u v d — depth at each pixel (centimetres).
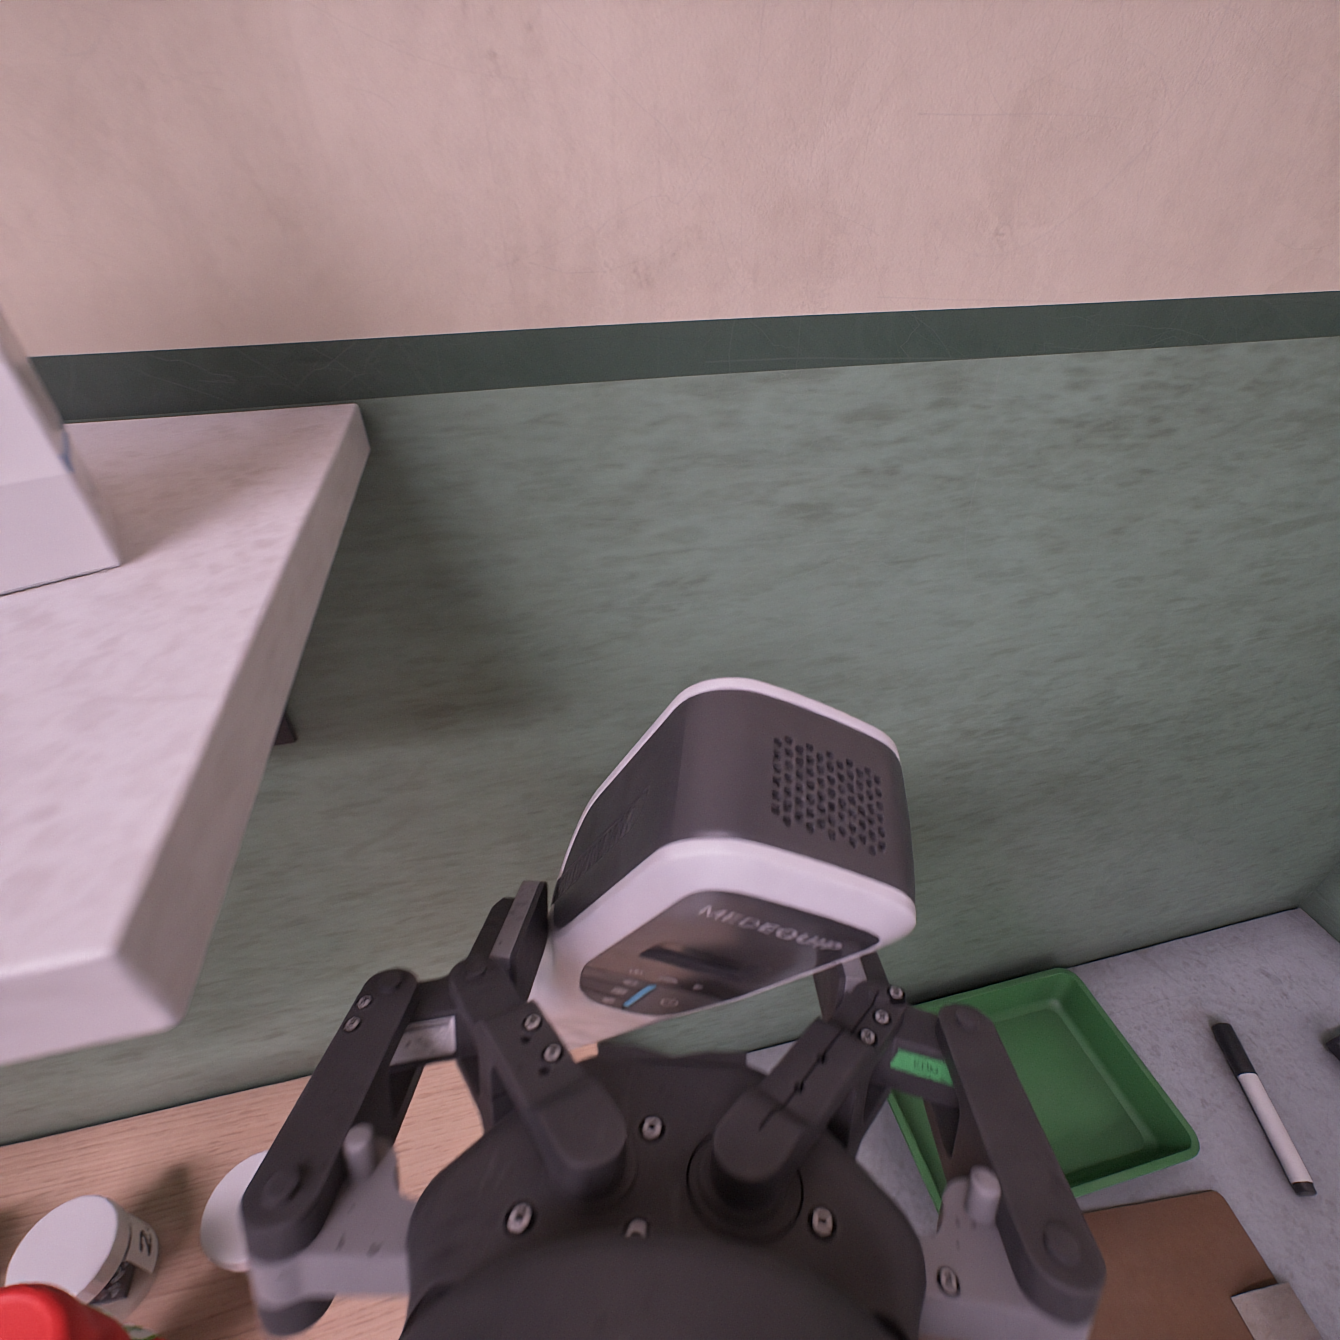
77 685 11.2
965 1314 10.5
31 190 19.3
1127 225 27.3
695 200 23.3
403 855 38.9
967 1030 14.8
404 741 34.1
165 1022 8.3
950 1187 12.1
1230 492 37.3
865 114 23.0
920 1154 55.4
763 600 34.2
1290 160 27.3
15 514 13.0
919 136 23.7
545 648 32.8
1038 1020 67.6
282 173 20.4
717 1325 7.2
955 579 36.3
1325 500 39.4
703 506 30.3
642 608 32.8
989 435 31.6
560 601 31.5
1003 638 39.9
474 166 21.4
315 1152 11.5
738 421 28.4
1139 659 44.1
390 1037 13.9
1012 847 54.7
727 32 20.9
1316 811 64.4
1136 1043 66.1
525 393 25.8
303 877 38.1
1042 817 53.0
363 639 30.2
